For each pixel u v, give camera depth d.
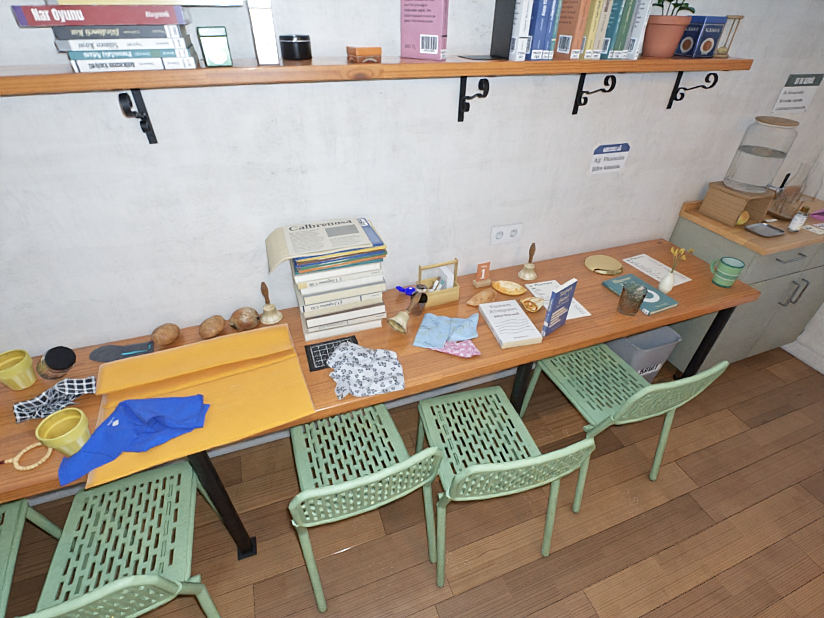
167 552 1.151
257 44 0.941
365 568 1.534
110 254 1.259
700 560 1.570
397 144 1.379
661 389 1.273
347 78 1.019
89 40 0.826
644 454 1.951
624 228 2.007
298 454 1.413
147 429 1.101
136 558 1.138
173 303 1.421
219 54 0.919
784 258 1.862
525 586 1.493
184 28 0.956
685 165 1.907
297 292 1.402
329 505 1.053
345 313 1.417
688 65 1.344
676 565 1.555
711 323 2.044
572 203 1.798
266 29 0.930
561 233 1.878
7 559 1.122
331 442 1.461
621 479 1.844
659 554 1.587
